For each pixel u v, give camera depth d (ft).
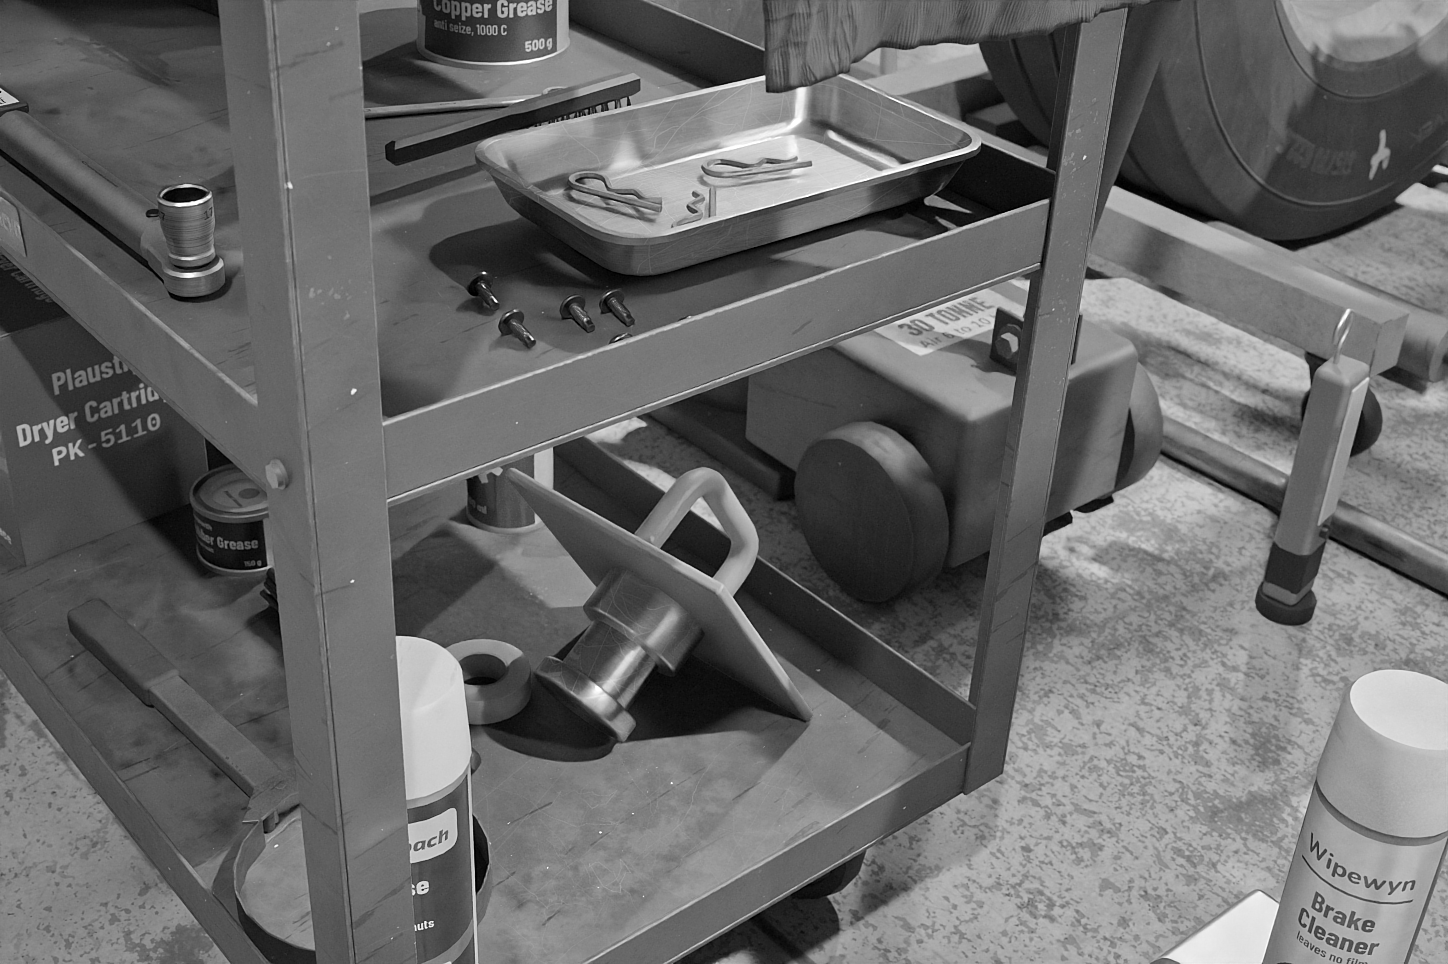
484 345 2.732
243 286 2.866
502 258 2.994
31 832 4.081
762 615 4.175
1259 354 6.379
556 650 4.028
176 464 4.386
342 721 2.461
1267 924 3.329
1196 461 5.611
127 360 2.645
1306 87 6.521
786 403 5.212
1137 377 5.244
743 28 6.009
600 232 2.780
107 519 4.309
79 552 4.264
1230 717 4.633
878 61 8.875
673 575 3.477
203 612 4.086
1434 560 5.105
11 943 3.796
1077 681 4.734
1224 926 3.321
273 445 2.284
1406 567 5.163
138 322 2.555
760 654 3.590
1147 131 6.220
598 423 2.550
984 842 4.200
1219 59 6.040
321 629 2.365
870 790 3.679
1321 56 6.617
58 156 3.062
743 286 2.944
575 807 3.597
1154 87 6.005
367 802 2.561
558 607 4.165
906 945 3.914
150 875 3.986
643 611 3.650
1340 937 2.731
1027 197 3.184
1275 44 6.260
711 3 5.891
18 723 4.399
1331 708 4.682
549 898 3.381
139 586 4.159
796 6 2.109
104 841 4.069
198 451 4.417
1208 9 5.879
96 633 3.892
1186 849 4.208
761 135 3.408
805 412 5.156
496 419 2.420
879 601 4.907
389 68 3.754
